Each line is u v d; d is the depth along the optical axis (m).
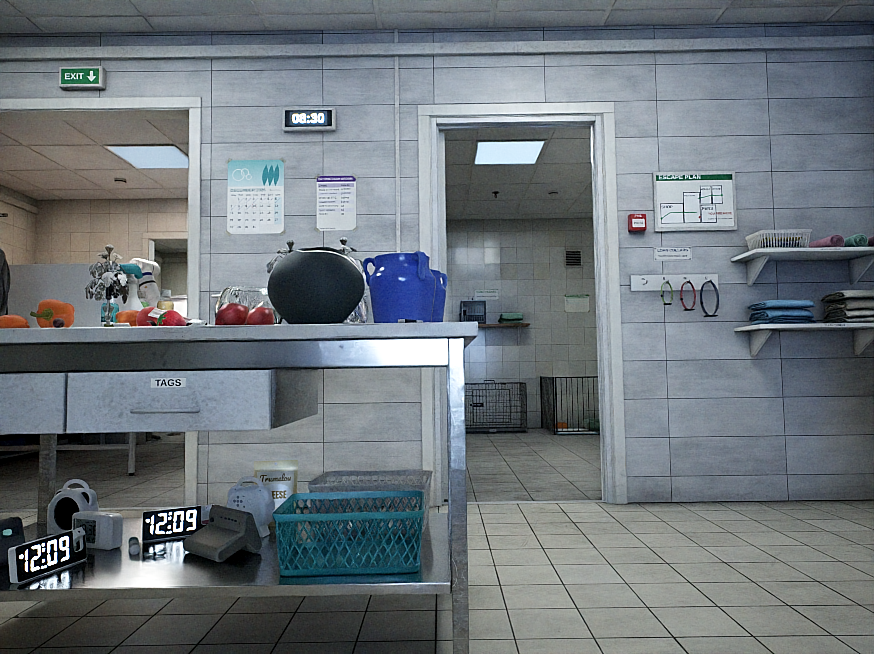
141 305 1.951
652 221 3.344
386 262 1.618
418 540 1.578
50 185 6.099
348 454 3.261
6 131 4.753
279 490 1.890
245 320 1.561
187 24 3.335
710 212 3.334
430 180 3.357
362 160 3.366
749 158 3.367
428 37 3.411
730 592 1.943
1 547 1.520
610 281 3.310
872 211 3.348
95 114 3.429
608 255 3.319
